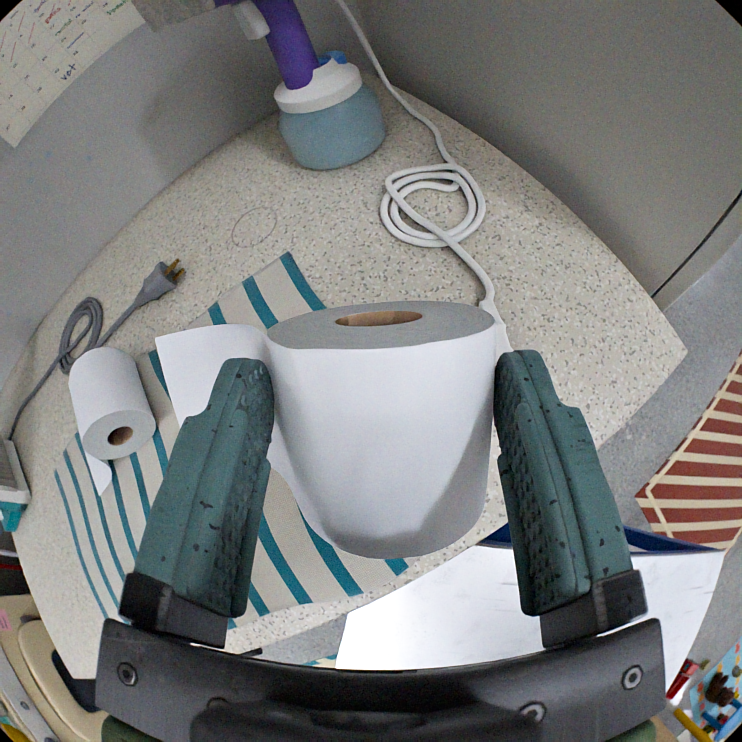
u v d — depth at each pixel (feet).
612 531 0.180
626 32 0.296
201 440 0.257
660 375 0.705
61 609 0.883
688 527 2.628
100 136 0.869
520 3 0.445
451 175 0.924
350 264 0.954
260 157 1.175
